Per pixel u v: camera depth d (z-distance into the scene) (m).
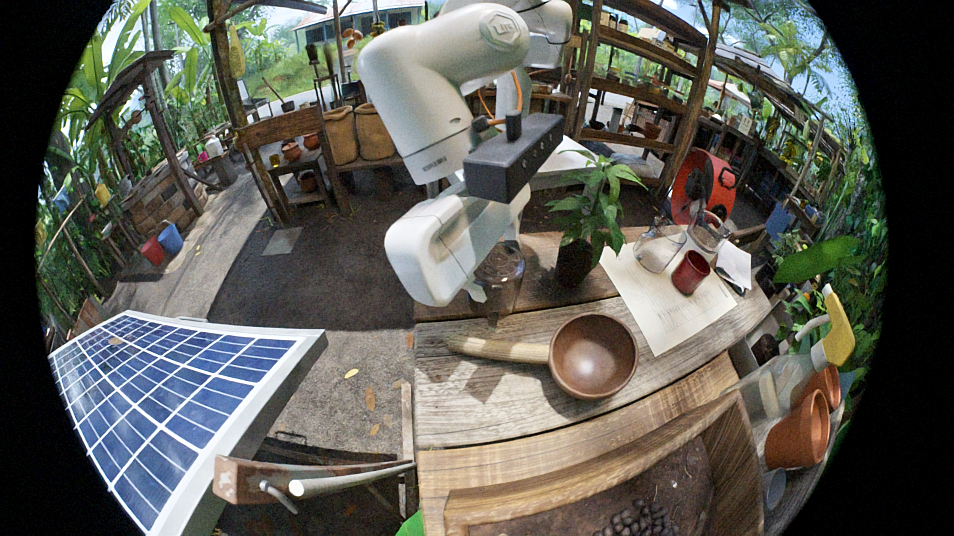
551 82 3.131
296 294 1.238
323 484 0.173
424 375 0.258
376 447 0.738
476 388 0.248
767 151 1.741
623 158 1.942
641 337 0.279
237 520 0.323
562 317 0.310
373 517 0.528
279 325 1.088
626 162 1.900
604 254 0.391
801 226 1.170
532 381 0.252
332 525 0.469
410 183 2.065
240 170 2.670
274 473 0.128
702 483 0.099
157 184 1.245
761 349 0.175
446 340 0.290
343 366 0.973
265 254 1.454
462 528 0.091
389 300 1.237
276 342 0.340
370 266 1.400
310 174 1.834
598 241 0.269
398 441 0.764
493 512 0.098
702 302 0.306
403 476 0.664
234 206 1.959
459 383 0.252
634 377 0.241
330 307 1.192
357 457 0.699
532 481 0.153
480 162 0.132
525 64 0.509
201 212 1.879
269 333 0.363
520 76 0.519
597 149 2.826
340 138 1.471
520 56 0.171
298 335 0.367
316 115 1.144
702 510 0.074
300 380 0.284
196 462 0.084
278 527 0.386
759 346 0.182
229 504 0.367
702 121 2.013
